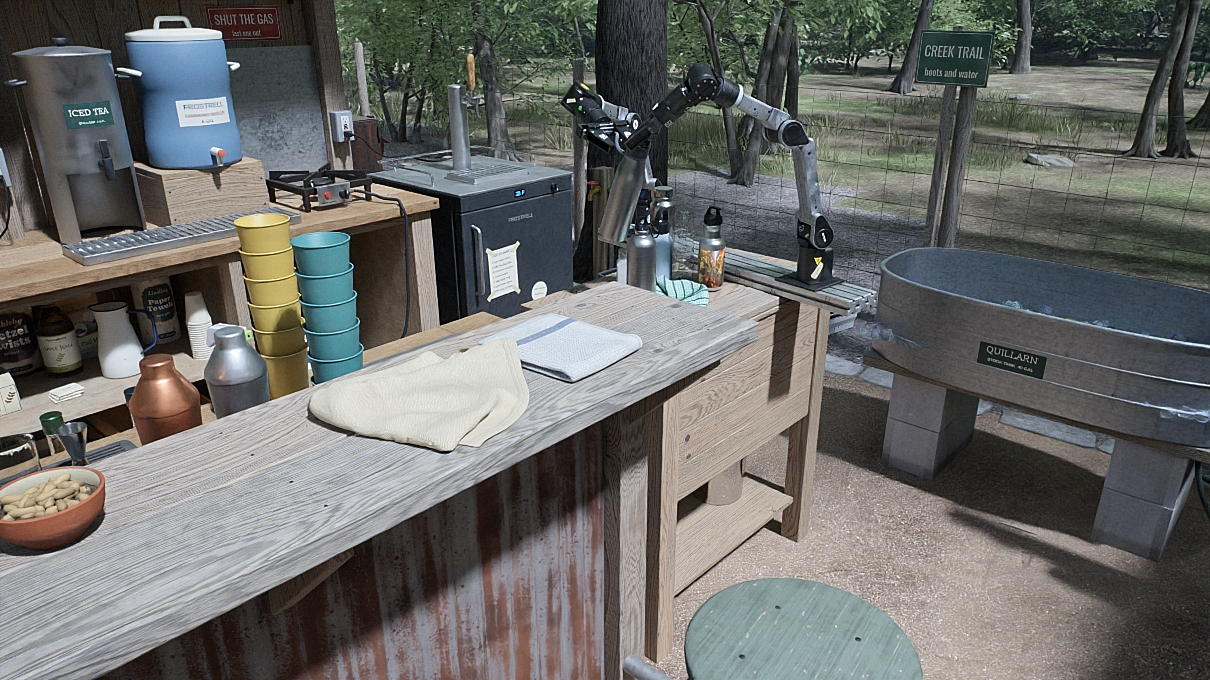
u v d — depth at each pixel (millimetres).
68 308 2813
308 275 1339
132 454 1119
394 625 1451
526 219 3574
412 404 1218
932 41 3931
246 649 1227
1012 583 2539
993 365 2700
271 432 1175
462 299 3466
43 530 890
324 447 1136
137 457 1111
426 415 1172
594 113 2082
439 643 1538
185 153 2752
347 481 1056
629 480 1776
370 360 1807
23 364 2719
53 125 2460
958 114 3988
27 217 2796
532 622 1719
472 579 1552
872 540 2738
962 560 2643
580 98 2114
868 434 3400
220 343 1286
